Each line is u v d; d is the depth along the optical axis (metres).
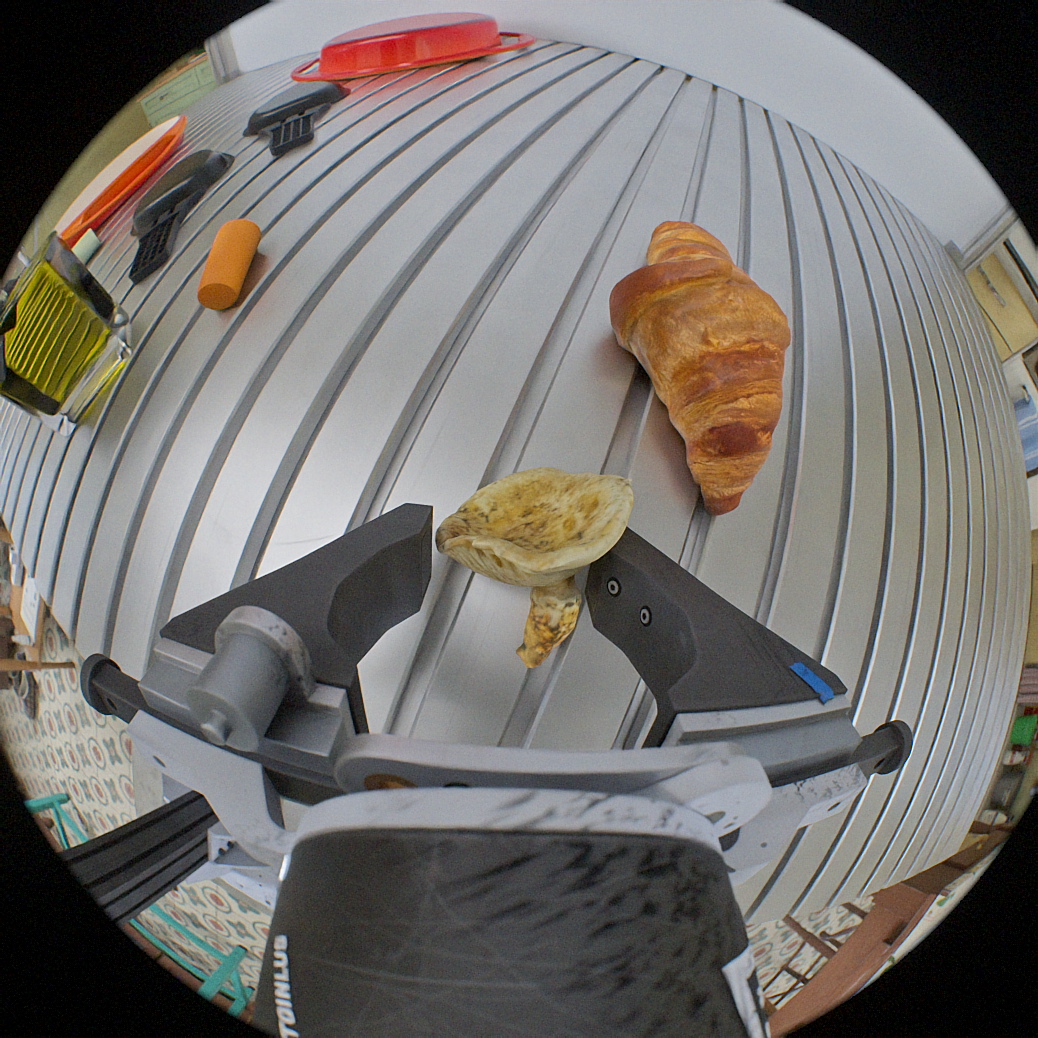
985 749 0.147
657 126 0.240
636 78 0.275
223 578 0.143
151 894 0.132
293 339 0.168
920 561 0.174
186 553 0.152
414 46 0.219
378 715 0.138
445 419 0.163
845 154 0.303
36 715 0.595
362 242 0.189
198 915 0.556
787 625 0.157
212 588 0.141
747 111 0.289
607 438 0.166
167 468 0.149
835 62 0.140
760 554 0.162
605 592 0.118
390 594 0.108
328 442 0.157
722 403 0.135
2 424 0.138
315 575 0.084
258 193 0.191
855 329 0.200
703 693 0.065
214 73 0.256
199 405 0.156
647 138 0.228
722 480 0.147
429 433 0.161
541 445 0.164
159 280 0.175
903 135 0.183
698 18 0.188
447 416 0.163
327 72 0.237
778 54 0.191
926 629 0.162
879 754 0.054
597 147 0.216
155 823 0.219
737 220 0.210
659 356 0.145
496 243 0.185
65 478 0.140
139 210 0.166
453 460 0.160
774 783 0.053
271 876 0.317
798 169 0.255
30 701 0.576
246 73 0.312
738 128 0.262
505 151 0.207
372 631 0.102
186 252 0.177
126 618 0.132
